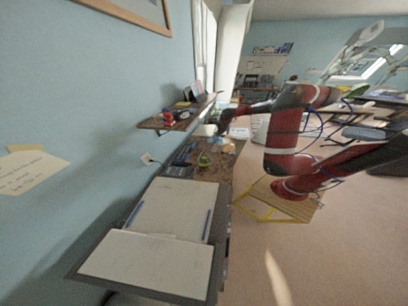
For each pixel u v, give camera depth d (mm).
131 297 524
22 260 269
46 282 324
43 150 261
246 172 1645
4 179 220
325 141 2330
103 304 530
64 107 277
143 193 491
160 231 362
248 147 2148
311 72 3337
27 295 292
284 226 1093
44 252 305
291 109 375
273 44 2951
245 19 1238
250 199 1313
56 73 252
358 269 864
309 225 1101
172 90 730
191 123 531
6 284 254
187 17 700
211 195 438
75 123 304
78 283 419
